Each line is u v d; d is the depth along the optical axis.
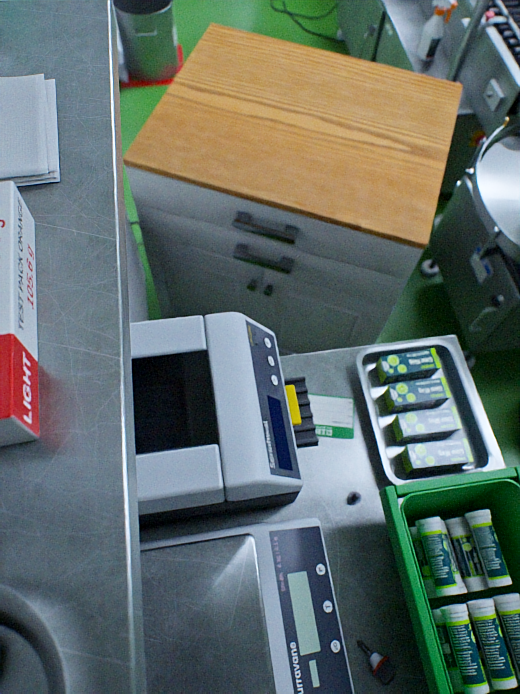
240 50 1.429
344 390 0.857
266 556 0.670
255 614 0.623
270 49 1.438
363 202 1.183
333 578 0.721
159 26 2.317
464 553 0.686
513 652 0.617
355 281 1.329
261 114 1.309
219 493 0.600
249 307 1.620
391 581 0.723
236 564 0.648
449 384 0.867
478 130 1.895
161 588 0.632
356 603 0.708
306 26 2.818
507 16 1.673
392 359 0.843
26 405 0.259
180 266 1.542
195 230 1.363
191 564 0.646
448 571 0.646
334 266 1.304
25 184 0.353
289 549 0.686
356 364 0.849
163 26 2.331
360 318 1.478
